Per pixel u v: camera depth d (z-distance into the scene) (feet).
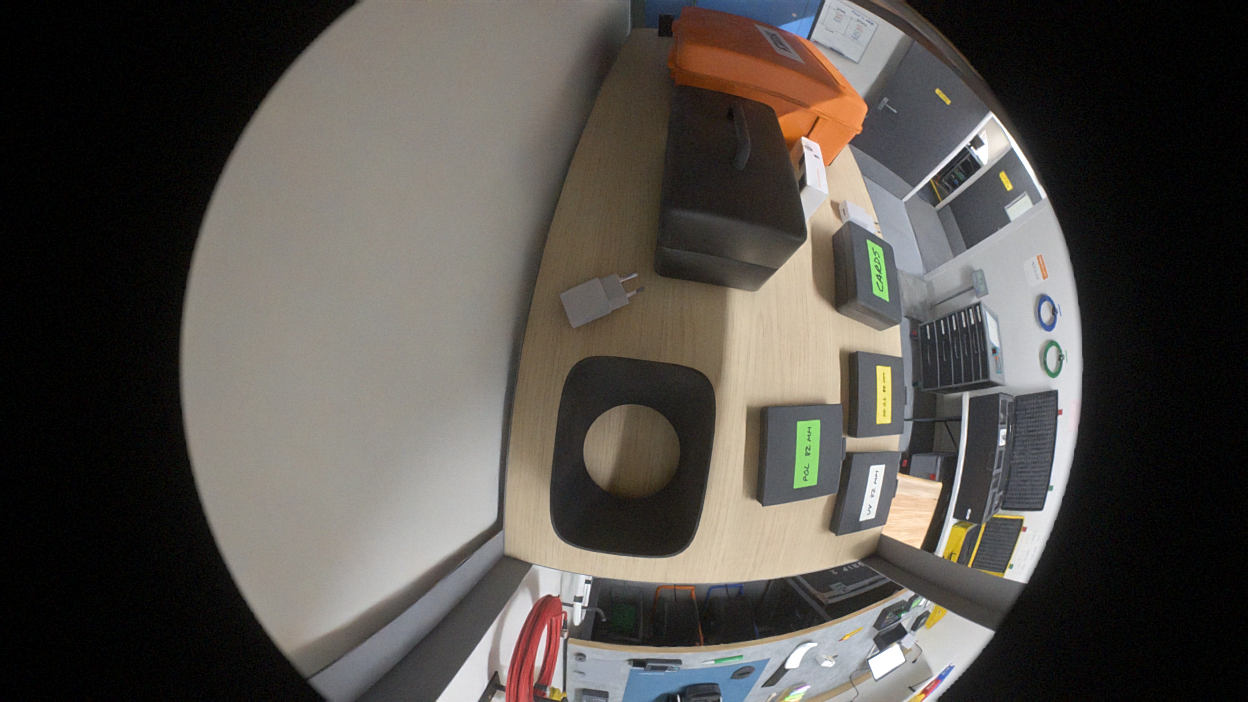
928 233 6.396
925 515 2.668
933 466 3.905
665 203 0.644
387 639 0.217
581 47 0.824
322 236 0.208
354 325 0.317
